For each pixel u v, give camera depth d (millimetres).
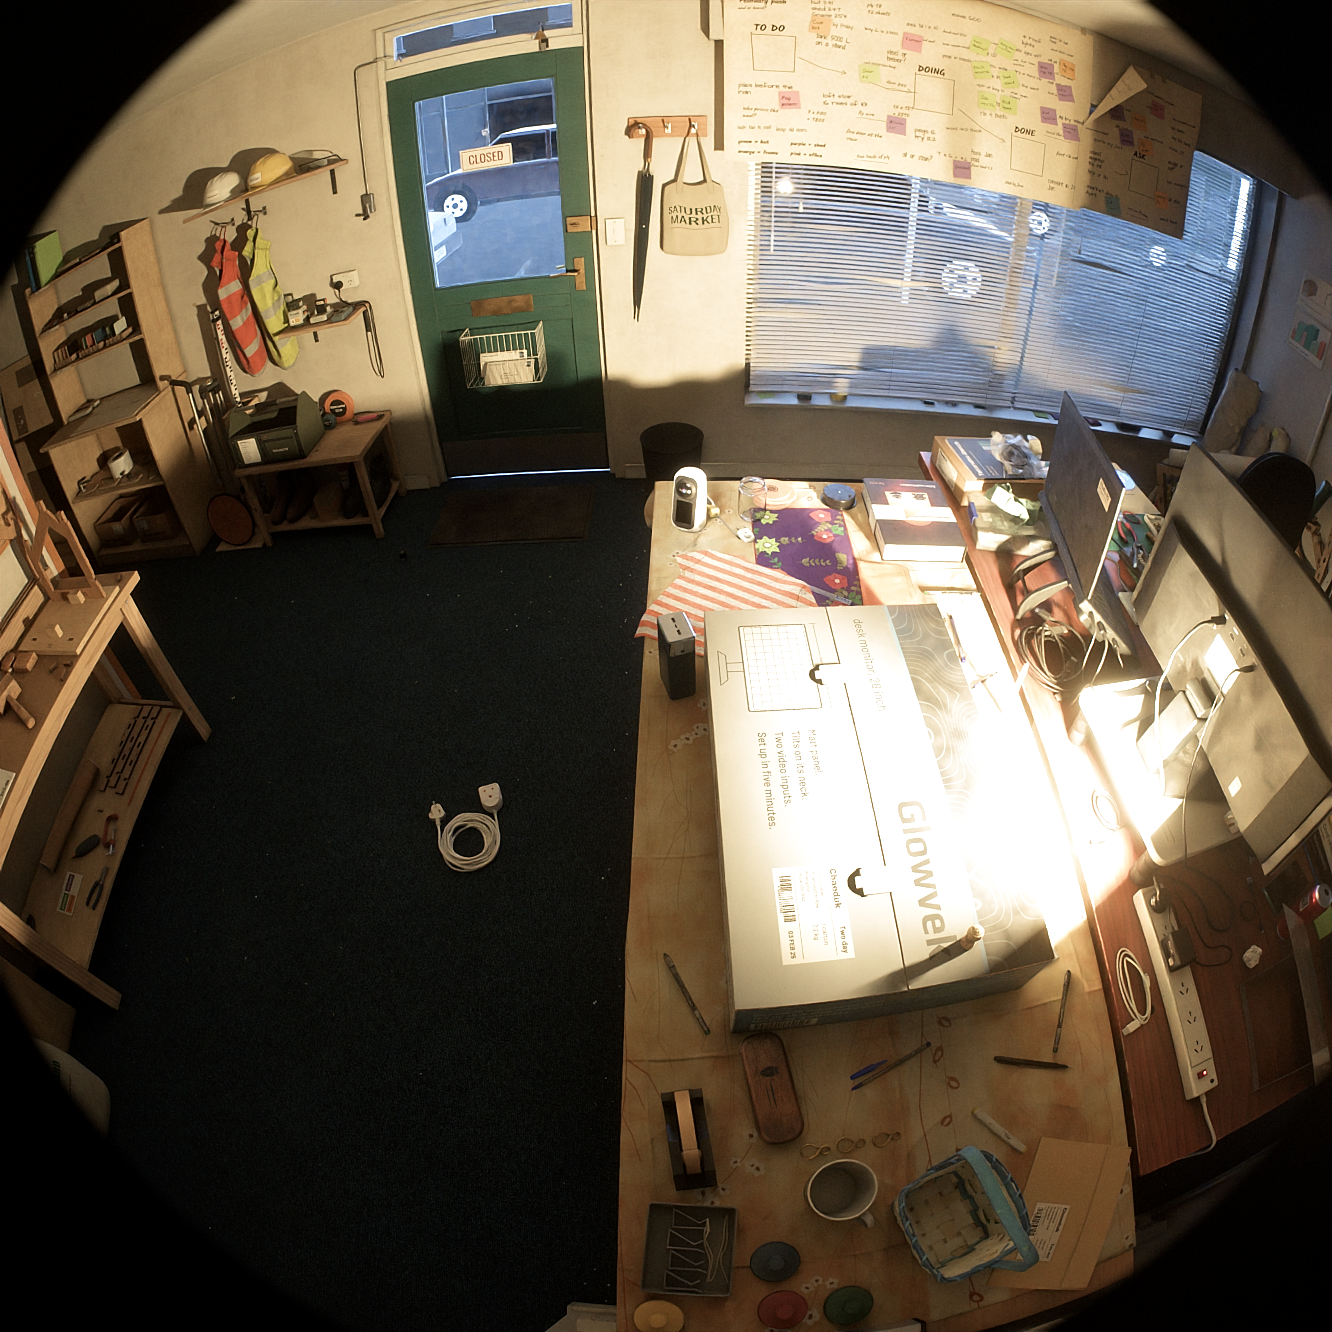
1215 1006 817
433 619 2648
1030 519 1688
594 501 3191
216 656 2510
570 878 1890
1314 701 703
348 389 2929
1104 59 1640
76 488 2736
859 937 891
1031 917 886
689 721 1341
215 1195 1034
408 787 2096
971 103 1921
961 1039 880
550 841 1975
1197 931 928
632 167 2300
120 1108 1127
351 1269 984
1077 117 1872
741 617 1344
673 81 2037
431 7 1698
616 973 1688
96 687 2023
